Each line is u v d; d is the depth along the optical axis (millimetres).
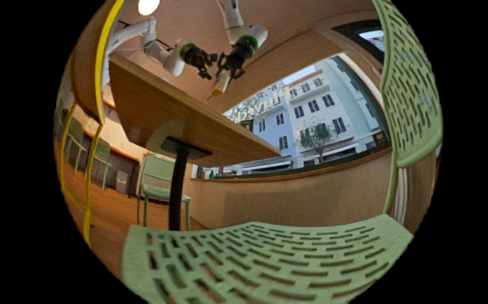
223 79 373
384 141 341
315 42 899
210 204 1129
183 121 269
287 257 93
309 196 558
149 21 258
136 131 328
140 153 1675
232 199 950
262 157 544
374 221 71
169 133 335
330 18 856
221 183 1140
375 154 346
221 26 1331
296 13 1018
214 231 195
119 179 945
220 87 356
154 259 170
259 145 403
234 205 906
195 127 297
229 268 72
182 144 398
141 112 222
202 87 2620
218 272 60
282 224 577
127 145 1455
